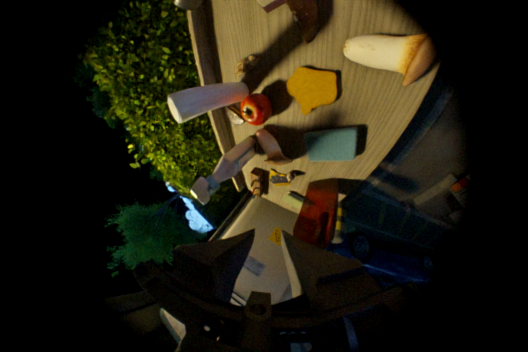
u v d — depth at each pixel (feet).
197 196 0.531
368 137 0.364
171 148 2.452
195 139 3.082
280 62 0.387
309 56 0.296
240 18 0.241
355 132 0.358
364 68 0.192
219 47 0.433
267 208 2.152
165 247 15.038
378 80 0.182
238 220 1.979
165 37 0.809
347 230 4.833
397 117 0.199
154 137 1.785
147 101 1.354
